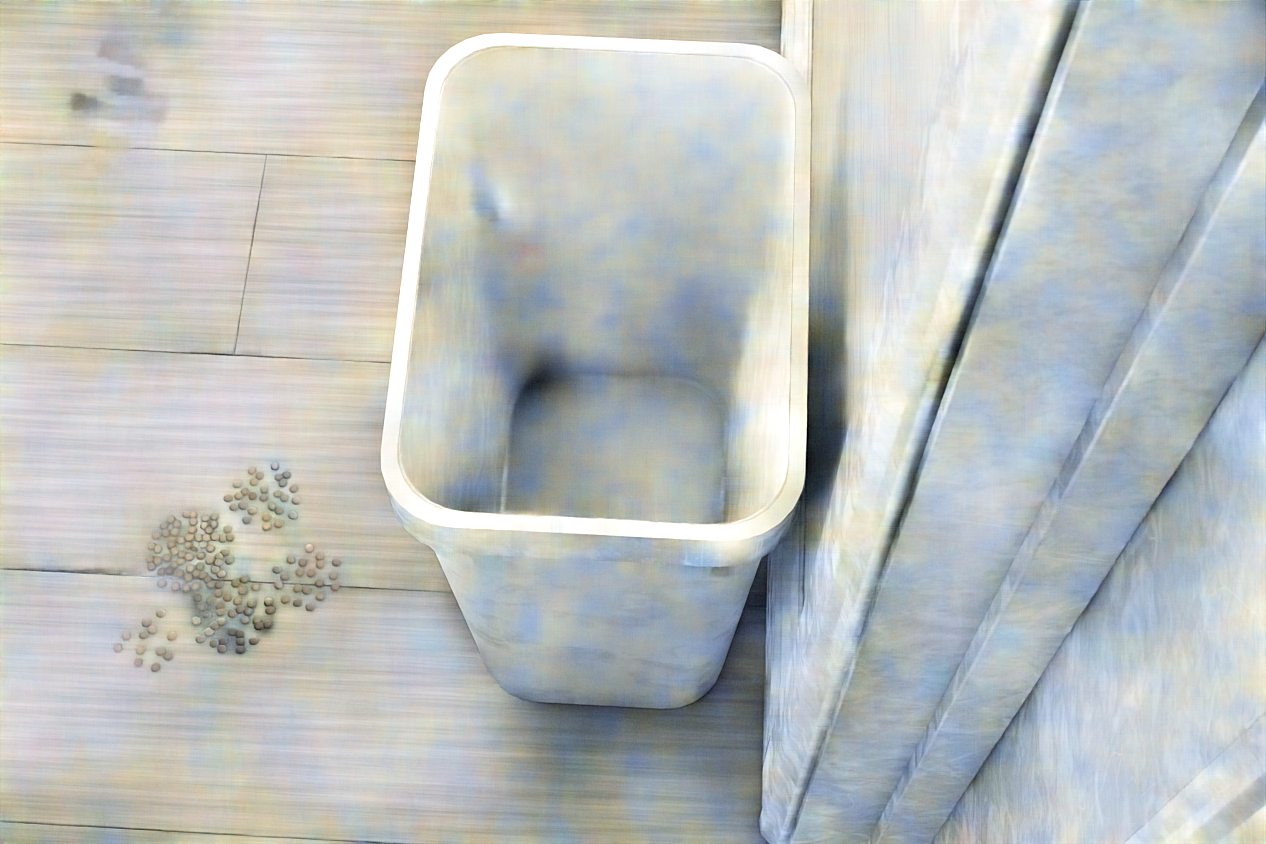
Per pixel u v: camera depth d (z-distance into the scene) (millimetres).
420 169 1034
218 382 1406
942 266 562
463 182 1138
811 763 1039
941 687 883
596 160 1161
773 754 1167
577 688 1254
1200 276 506
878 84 889
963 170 518
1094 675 732
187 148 1495
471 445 1209
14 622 1326
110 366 1412
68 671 1310
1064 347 572
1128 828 668
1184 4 422
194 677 1308
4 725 1294
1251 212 476
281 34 1542
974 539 715
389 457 960
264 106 1512
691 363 1375
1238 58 439
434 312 1055
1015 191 504
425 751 1284
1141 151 475
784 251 1047
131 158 1491
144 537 1353
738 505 1237
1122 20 428
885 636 822
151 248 1456
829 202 1149
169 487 1369
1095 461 617
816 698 951
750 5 1552
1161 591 640
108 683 1306
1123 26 430
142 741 1288
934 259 563
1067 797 769
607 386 1397
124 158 1491
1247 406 555
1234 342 538
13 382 1407
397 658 1313
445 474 1109
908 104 765
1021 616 754
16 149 1495
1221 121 462
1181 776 605
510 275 1269
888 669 863
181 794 1272
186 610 1329
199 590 1335
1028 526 701
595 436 1379
